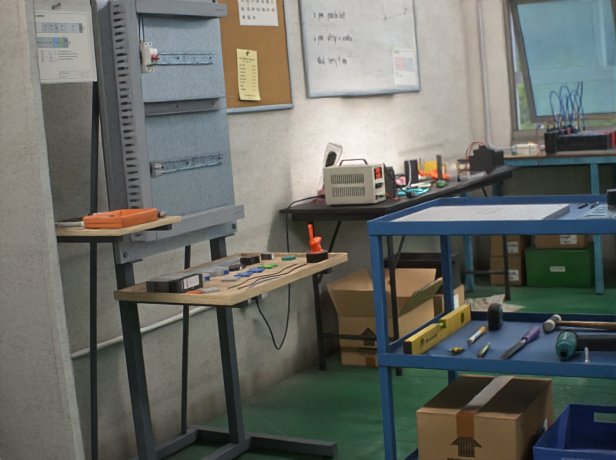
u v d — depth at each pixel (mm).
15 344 2436
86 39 2614
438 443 2500
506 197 2772
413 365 2449
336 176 4044
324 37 4506
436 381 3980
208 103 3094
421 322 4424
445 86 5842
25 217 2344
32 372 2419
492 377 2763
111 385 3223
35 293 2366
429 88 5623
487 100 6118
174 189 2943
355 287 4553
